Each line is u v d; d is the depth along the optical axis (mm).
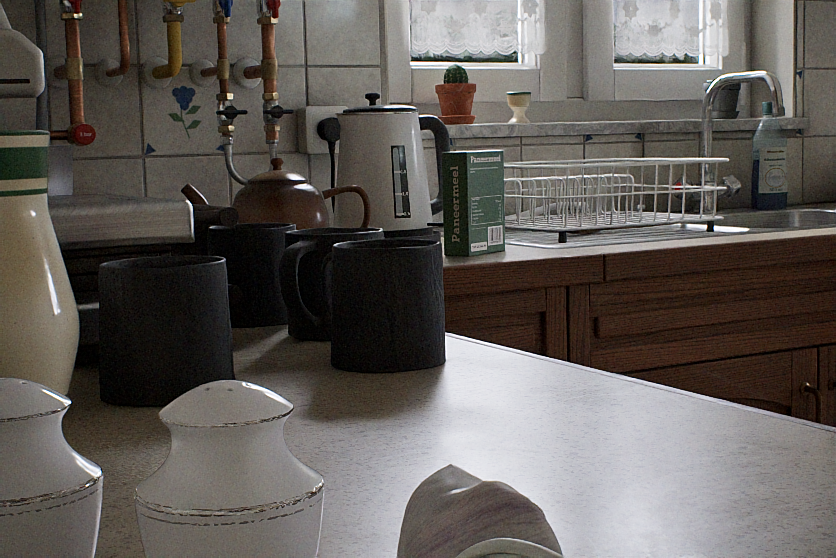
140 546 539
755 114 2889
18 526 357
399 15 2425
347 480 635
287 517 349
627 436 712
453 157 1805
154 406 828
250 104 2174
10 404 365
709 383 1959
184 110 2120
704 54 2869
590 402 805
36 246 745
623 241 1950
